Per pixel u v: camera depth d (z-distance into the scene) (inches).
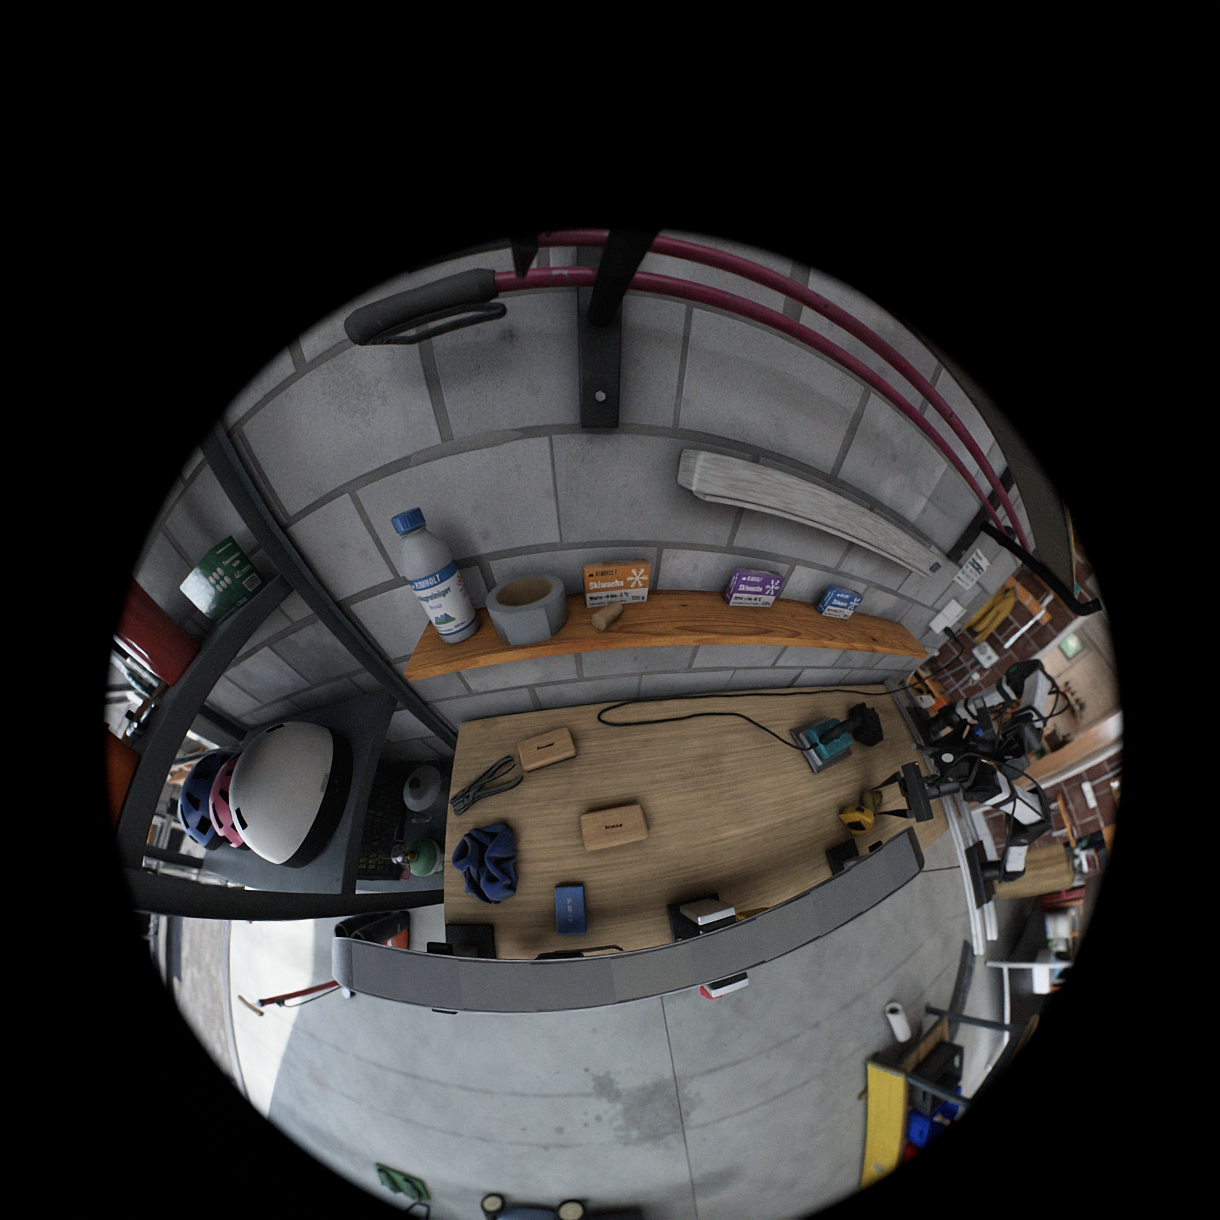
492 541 10.10
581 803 18.72
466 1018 29.26
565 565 12.19
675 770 20.20
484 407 4.82
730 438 6.71
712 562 12.85
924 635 18.76
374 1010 25.92
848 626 14.50
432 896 16.47
